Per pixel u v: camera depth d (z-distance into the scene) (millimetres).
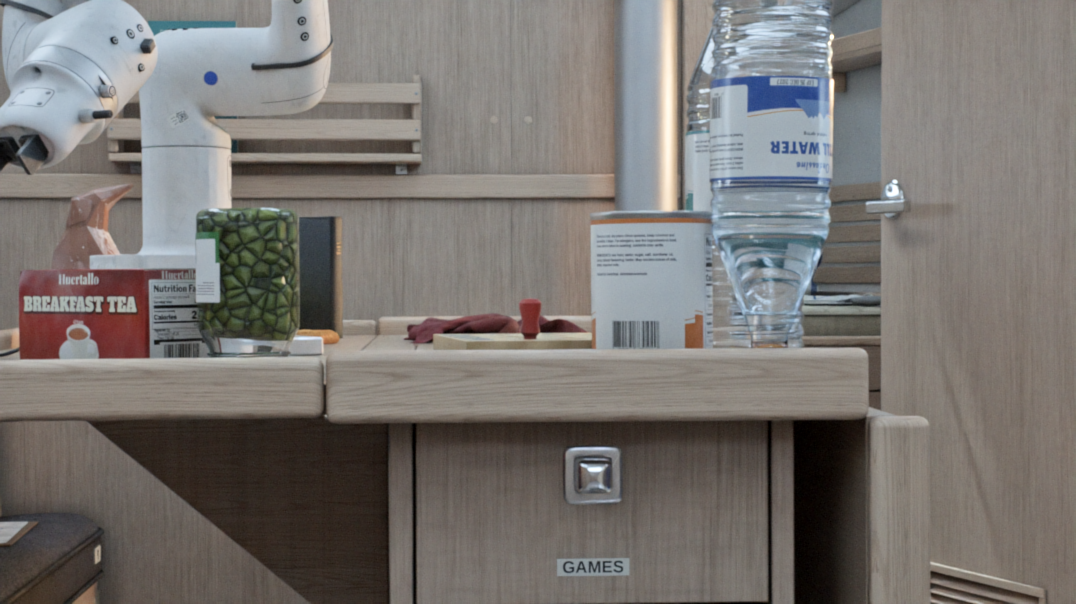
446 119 2840
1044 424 3034
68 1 1582
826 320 4000
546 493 1343
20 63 1540
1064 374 2989
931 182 3306
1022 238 3080
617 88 2767
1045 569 3037
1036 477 3054
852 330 4001
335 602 1827
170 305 1351
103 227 1981
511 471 1341
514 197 2840
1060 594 3005
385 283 2839
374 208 2837
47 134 1448
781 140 1320
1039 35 3039
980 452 3187
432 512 1338
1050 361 3019
